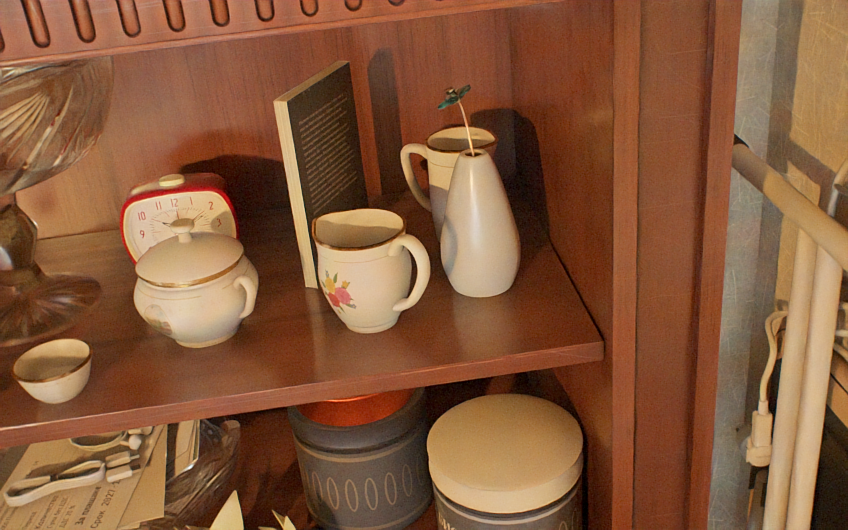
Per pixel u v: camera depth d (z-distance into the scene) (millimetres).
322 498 916
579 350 737
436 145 887
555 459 821
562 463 816
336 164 853
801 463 865
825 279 776
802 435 852
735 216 1112
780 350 1040
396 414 872
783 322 1096
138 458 901
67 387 716
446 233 795
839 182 901
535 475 806
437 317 789
